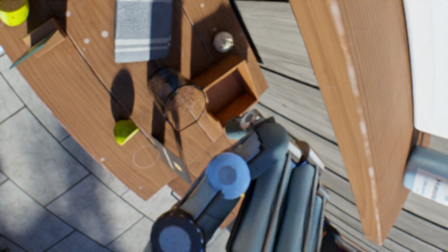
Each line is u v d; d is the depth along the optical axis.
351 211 1.035
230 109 0.671
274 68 0.792
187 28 0.615
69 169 1.092
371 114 0.156
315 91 0.663
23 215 0.871
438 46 0.175
